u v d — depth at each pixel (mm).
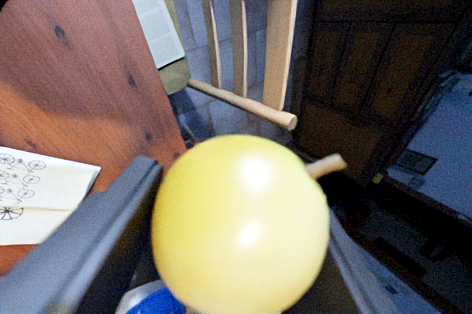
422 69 867
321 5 1104
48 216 331
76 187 325
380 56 977
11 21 206
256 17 1113
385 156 1194
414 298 2024
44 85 247
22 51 222
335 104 1312
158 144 385
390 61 950
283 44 324
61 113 272
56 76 249
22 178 276
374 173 1297
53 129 277
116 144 339
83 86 270
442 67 839
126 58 280
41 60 234
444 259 2834
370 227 3333
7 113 242
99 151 329
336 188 3603
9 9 202
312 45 1260
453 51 802
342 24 1057
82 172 316
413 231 3184
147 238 59
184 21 924
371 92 1088
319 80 1331
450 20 738
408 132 1177
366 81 1084
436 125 1240
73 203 335
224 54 1126
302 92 1544
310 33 1408
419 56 855
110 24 251
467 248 2896
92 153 325
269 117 410
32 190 293
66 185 315
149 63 300
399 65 928
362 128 1226
